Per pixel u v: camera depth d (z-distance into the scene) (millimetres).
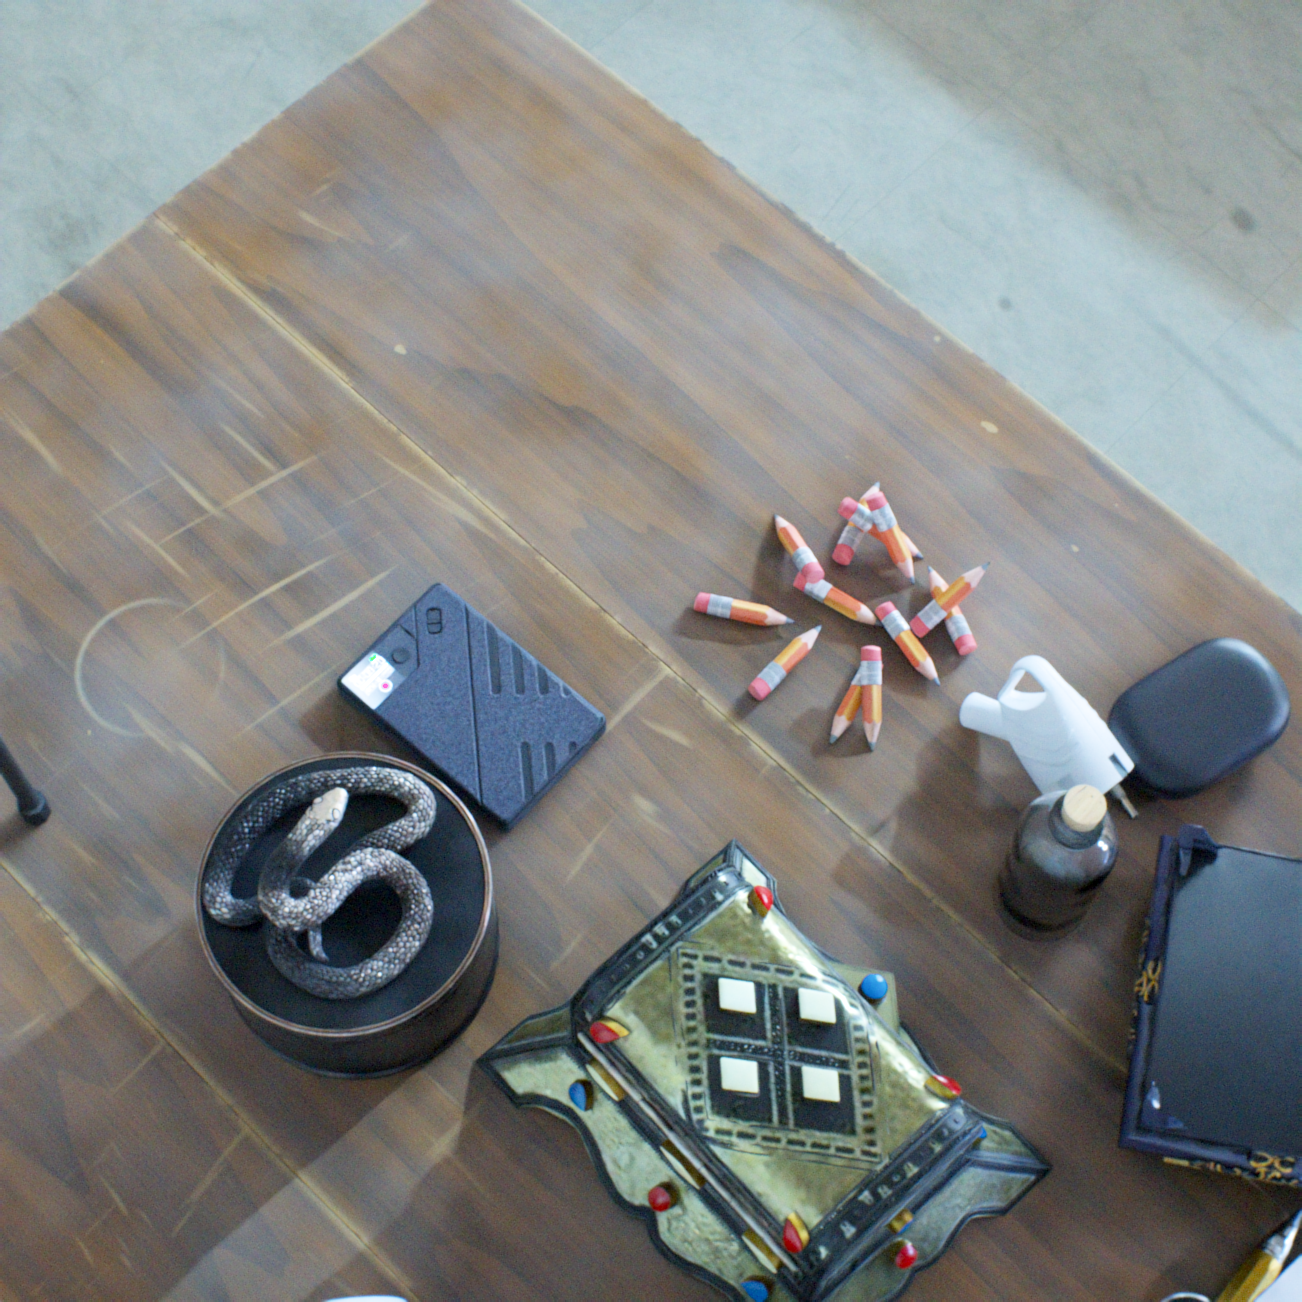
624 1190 838
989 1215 839
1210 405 1907
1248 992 839
